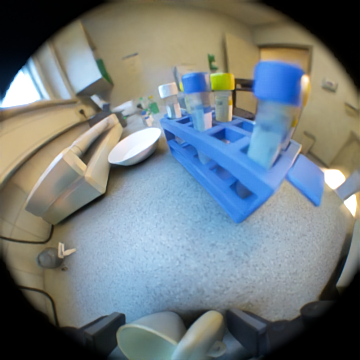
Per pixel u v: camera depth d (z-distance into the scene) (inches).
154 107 16.64
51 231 3.87
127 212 4.24
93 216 4.44
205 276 2.18
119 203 4.69
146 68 29.39
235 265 2.18
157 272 2.46
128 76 28.99
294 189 3.03
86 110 16.85
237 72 38.66
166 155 6.44
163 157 6.37
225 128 2.66
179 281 2.19
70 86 10.20
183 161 5.45
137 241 3.29
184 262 2.59
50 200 2.91
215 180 3.19
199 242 2.94
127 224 3.83
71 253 2.88
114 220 4.07
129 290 1.99
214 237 2.94
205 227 3.23
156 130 7.43
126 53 19.25
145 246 3.13
